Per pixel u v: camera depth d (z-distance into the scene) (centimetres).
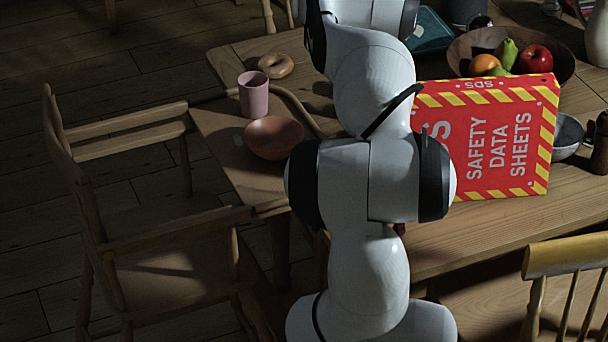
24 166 355.9
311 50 161.3
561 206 217.8
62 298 307.2
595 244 188.7
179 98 384.7
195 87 389.9
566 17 276.2
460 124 208.0
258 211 213.7
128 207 338.3
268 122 230.7
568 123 231.8
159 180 348.6
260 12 430.6
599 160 223.5
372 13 169.1
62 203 340.5
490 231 212.4
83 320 262.8
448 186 139.8
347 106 142.1
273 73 254.6
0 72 401.7
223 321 299.2
